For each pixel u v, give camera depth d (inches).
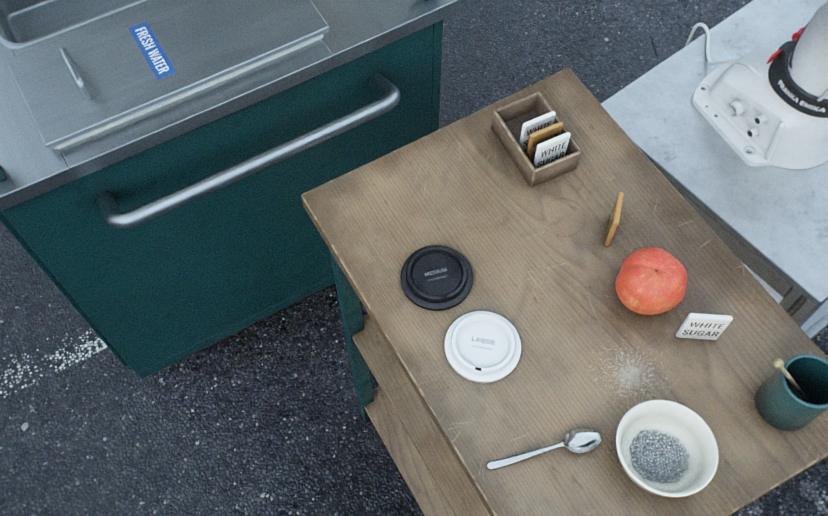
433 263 43.89
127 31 52.97
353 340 61.52
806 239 48.57
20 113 51.28
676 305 42.91
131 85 50.92
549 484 38.79
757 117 49.34
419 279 43.46
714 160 51.30
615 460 39.26
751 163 50.86
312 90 55.82
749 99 49.92
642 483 36.73
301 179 63.20
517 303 43.17
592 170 46.94
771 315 42.54
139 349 71.02
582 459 39.30
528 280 43.79
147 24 53.19
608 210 45.68
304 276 75.39
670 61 55.02
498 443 39.74
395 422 74.13
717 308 42.78
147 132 50.43
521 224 45.41
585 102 49.20
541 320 42.69
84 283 60.03
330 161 63.26
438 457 56.63
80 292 60.64
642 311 41.35
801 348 41.67
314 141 53.50
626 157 47.29
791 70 47.01
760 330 42.17
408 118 64.01
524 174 46.54
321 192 46.72
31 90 50.88
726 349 41.73
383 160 47.65
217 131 54.31
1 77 52.63
